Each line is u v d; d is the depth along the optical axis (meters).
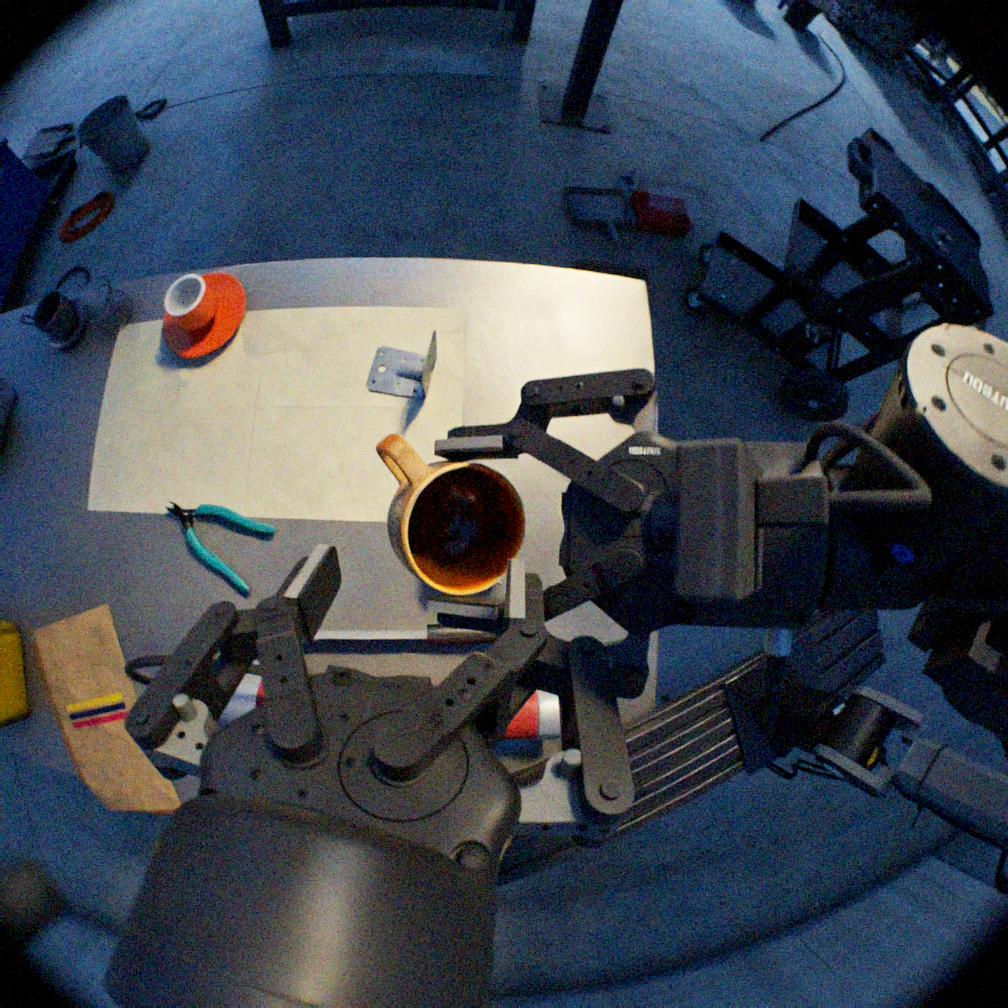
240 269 0.473
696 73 1.683
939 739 1.470
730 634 1.382
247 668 0.142
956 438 0.073
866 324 1.004
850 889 1.350
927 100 2.215
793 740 0.422
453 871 0.065
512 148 1.476
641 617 0.171
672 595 0.167
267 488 0.455
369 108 1.437
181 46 1.395
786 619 0.141
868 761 0.293
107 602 0.420
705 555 0.091
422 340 0.488
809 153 1.709
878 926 1.085
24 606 0.400
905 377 0.085
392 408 0.477
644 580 0.172
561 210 1.464
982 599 0.087
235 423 0.457
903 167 0.689
